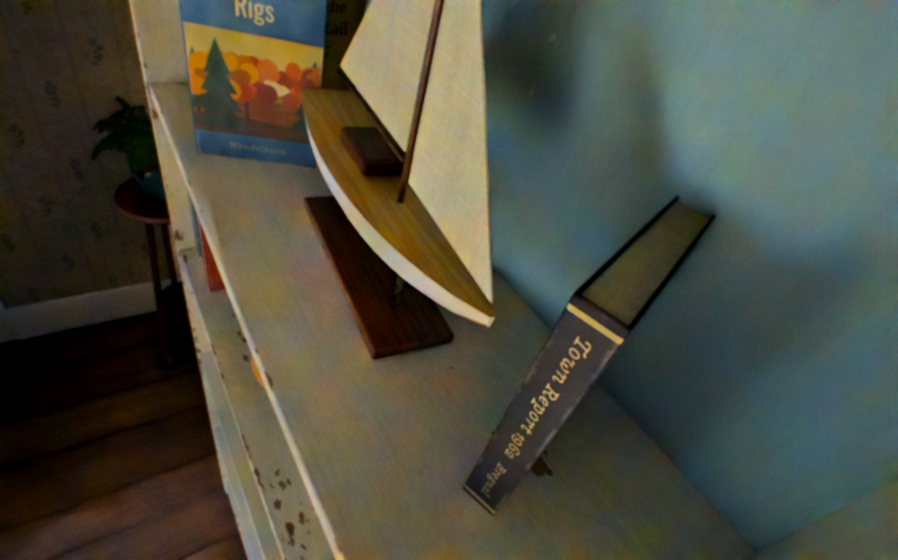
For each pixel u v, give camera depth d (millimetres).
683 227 282
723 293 321
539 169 439
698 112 309
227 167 554
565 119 401
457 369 405
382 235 344
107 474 1548
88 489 1501
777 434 311
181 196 816
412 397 372
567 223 425
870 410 266
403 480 319
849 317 265
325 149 423
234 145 563
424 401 372
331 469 313
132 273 1930
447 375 397
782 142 273
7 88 1326
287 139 568
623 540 324
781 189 279
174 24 645
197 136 548
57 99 1408
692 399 359
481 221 283
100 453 1591
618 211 377
